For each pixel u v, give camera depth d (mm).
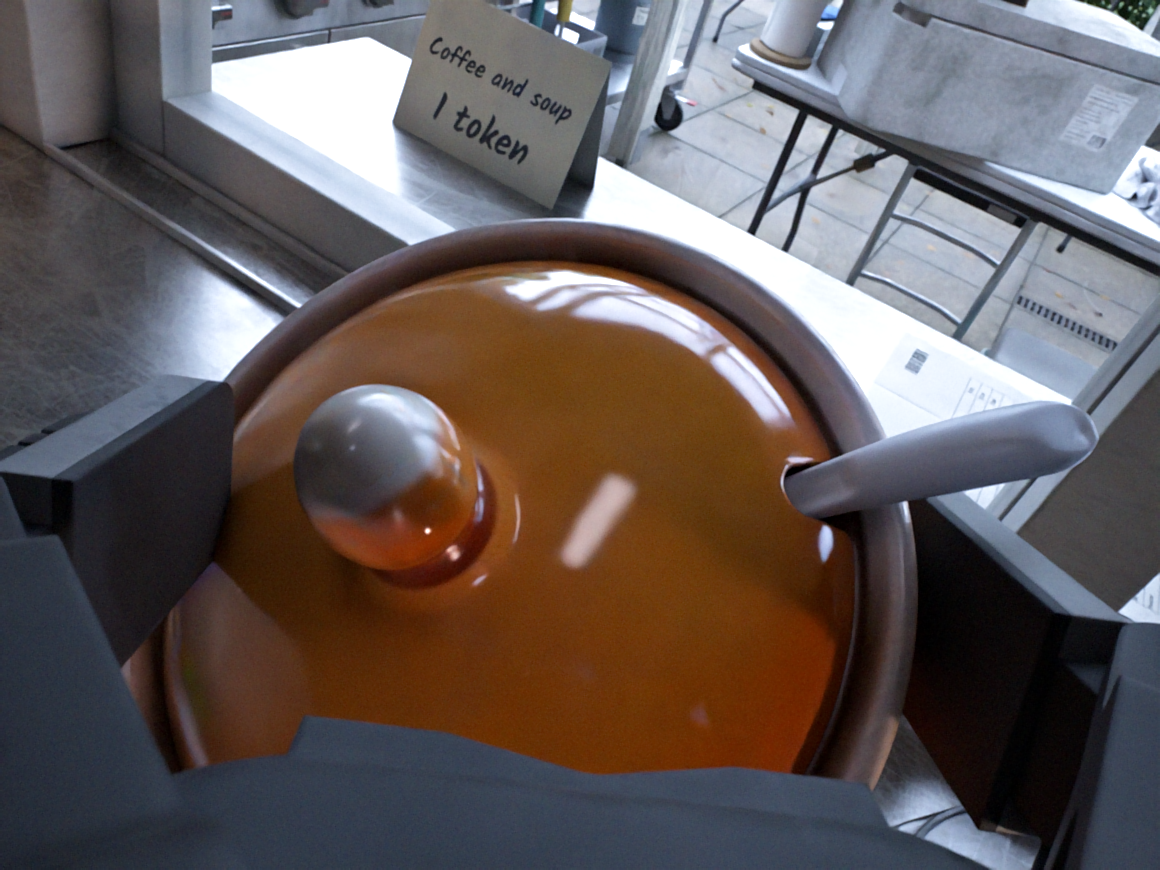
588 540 90
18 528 58
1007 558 84
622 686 86
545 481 93
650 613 87
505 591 89
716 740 85
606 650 86
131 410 86
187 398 92
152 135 533
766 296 110
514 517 91
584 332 104
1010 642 78
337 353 114
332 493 75
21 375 382
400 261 128
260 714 95
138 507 82
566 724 85
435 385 102
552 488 92
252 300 462
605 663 86
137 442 79
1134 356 304
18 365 386
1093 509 292
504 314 108
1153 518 283
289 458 105
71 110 517
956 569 89
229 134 502
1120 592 300
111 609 79
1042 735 75
